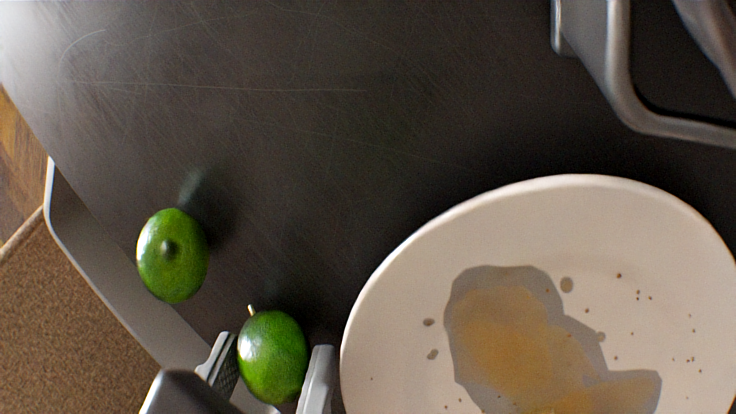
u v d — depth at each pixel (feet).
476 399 0.755
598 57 0.252
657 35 0.214
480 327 0.675
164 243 0.666
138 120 0.713
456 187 0.606
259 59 0.599
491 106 0.540
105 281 2.092
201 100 0.657
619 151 0.511
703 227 0.435
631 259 0.520
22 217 5.728
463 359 0.717
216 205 0.748
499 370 0.707
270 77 0.607
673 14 0.204
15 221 5.905
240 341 0.744
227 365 0.742
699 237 0.446
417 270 0.601
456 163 0.590
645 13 0.212
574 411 0.709
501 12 0.483
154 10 0.603
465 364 0.721
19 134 4.774
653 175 0.508
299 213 0.703
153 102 0.685
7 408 1.534
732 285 0.454
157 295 0.684
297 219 0.710
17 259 1.920
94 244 2.121
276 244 0.747
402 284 0.619
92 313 2.173
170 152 0.724
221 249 0.794
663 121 0.232
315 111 0.613
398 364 0.724
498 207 0.516
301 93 0.606
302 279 0.768
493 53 0.509
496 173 0.580
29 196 5.347
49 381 1.792
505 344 0.678
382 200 0.649
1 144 5.072
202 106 0.661
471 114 0.553
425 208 0.635
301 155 0.653
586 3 0.277
